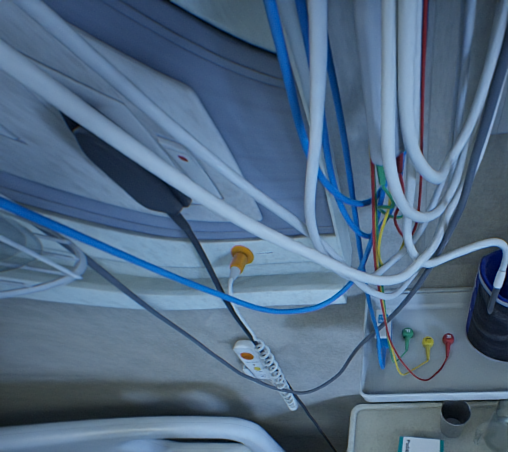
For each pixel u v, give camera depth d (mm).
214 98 272
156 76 268
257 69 258
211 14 246
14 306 566
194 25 254
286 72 157
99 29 268
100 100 284
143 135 291
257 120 275
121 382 765
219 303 404
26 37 276
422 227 296
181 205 311
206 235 361
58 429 634
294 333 615
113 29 266
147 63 270
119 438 644
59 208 361
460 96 231
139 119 285
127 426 635
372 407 808
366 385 444
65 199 353
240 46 254
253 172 304
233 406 897
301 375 755
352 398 868
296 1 167
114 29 266
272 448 765
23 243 411
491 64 209
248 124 277
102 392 805
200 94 272
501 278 344
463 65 221
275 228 355
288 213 186
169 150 289
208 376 749
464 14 216
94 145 280
